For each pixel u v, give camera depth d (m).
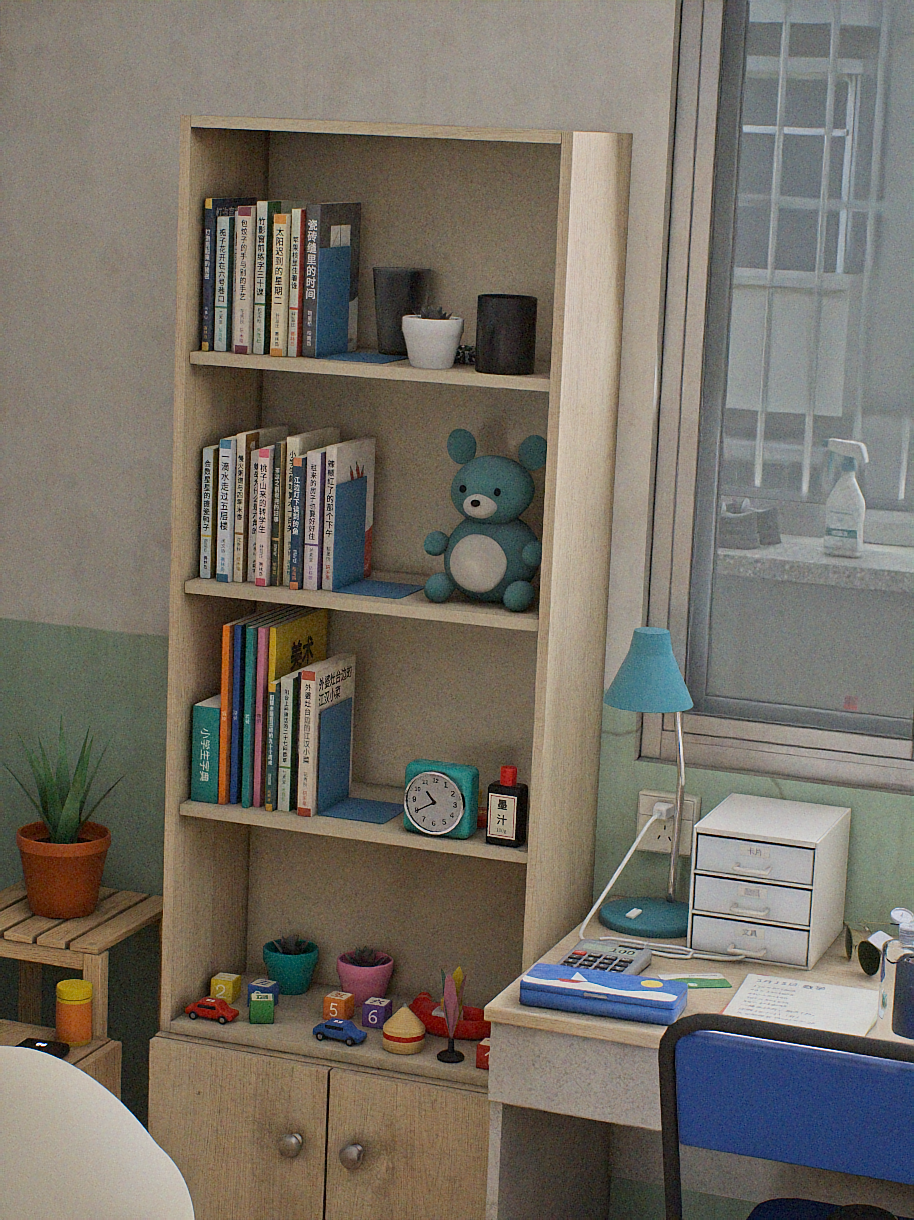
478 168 3.749
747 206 3.654
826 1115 3.092
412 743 3.925
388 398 3.852
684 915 3.701
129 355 3.992
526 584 3.614
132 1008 4.170
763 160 3.637
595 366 3.616
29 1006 4.180
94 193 3.970
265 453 3.687
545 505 3.518
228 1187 3.812
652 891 3.834
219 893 3.960
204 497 3.744
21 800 4.181
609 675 3.805
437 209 3.780
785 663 3.738
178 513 3.710
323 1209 3.765
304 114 3.833
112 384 4.010
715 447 3.725
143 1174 2.312
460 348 3.751
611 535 3.768
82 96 3.952
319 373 3.615
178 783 3.788
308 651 3.868
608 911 3.714
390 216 3.807
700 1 3.631
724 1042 3.096
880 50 3.559
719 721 3.780
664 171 3.661
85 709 4.115
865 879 3.720
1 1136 2.259
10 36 3.978
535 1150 3.555
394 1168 3.713
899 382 3.619
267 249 3.653
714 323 3.697
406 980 3.990
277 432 3.805
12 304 4.048
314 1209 3.768
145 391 3.992
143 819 4.110
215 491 3.747
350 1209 3.748
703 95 3.646
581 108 3.688
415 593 3.718
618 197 3.635
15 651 4.142
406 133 3.504
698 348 3.705
